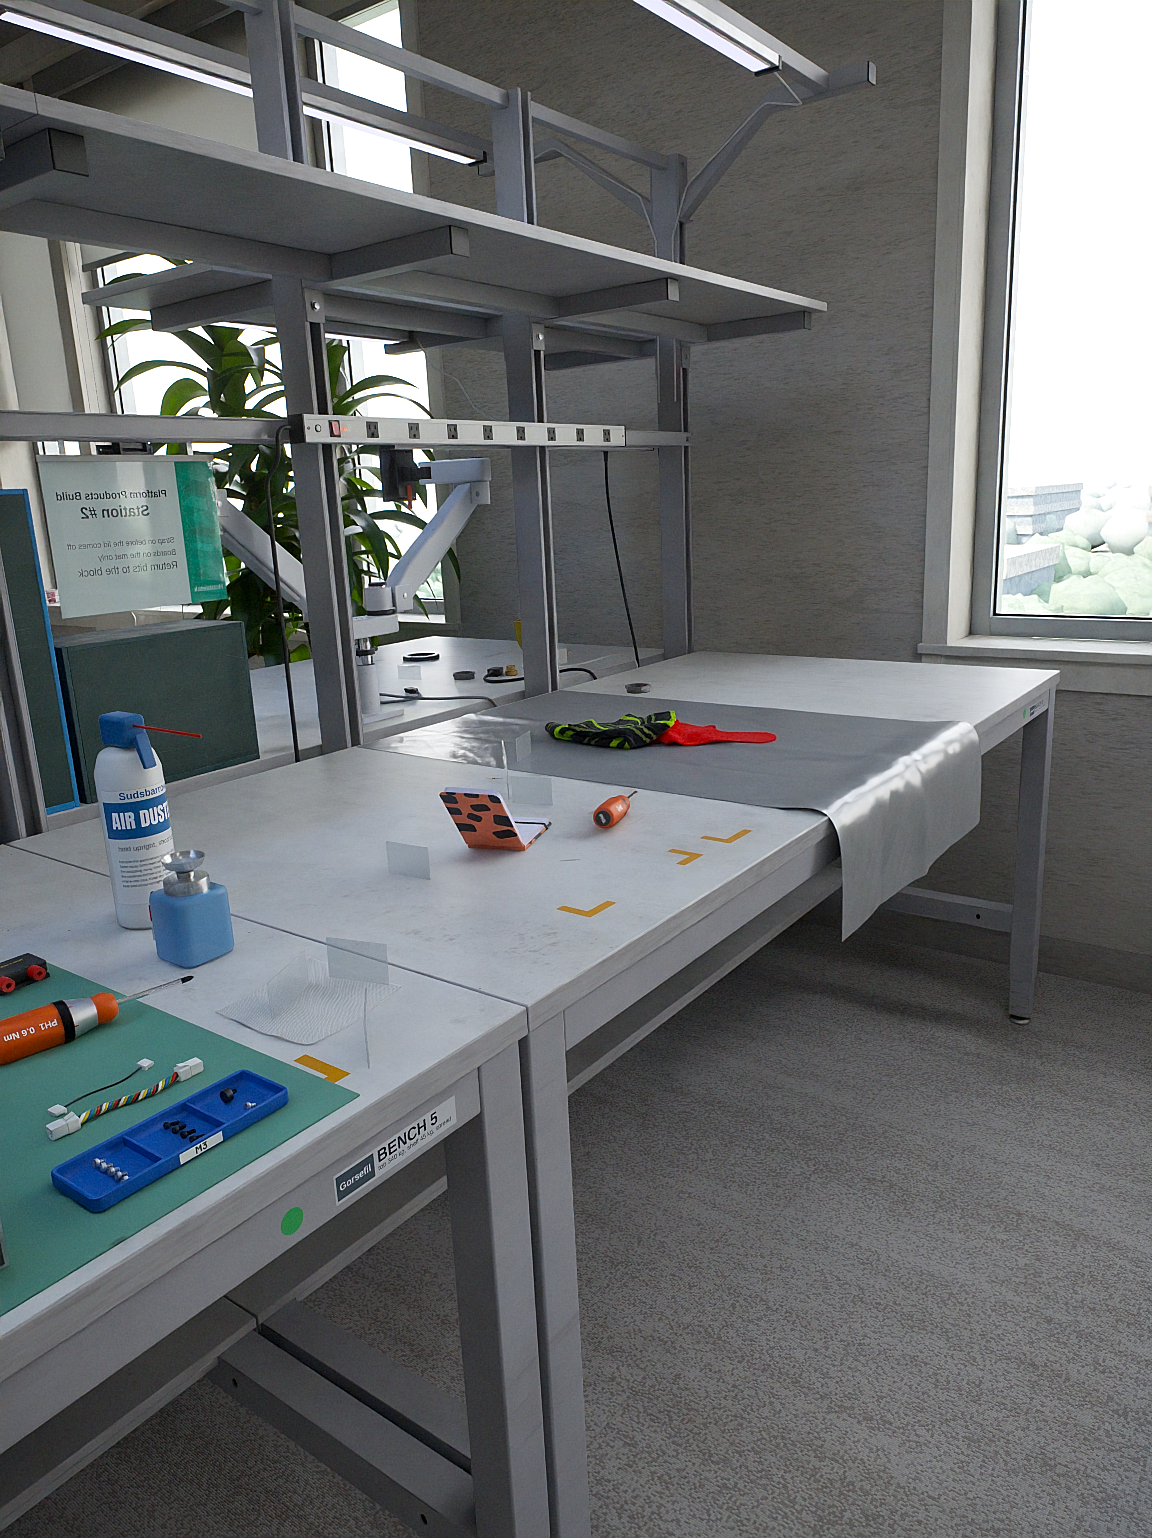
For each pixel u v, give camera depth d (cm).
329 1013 90.7
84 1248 62.8
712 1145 209.3
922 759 164.7
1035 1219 184.3
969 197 247.2
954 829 176.5
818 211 266.3
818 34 257.0
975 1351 157.1
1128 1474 136.8
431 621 375.5
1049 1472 137.6
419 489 303.8
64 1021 86.5
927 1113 216.5
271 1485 140.9
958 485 263.4
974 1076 229.1
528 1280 96.3
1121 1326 160.5
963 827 179.9
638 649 291.8
